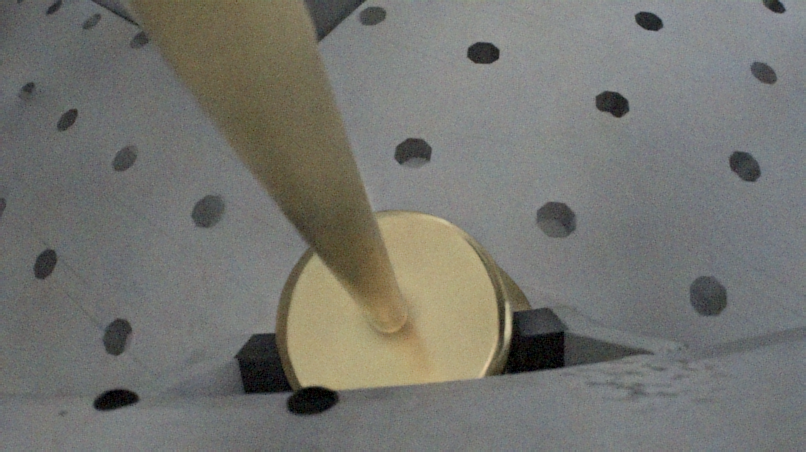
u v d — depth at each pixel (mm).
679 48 161
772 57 156
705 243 130
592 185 142
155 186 161
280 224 148
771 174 136
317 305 86
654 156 144
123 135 174
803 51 156
